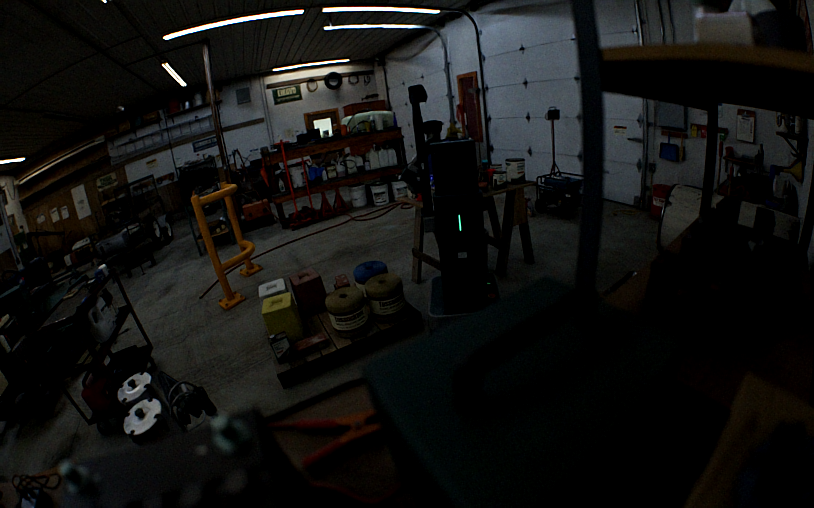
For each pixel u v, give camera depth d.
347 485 0.349
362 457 0.391
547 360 0.259
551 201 3.889
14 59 1.023
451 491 0.165
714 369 0.328
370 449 0.403
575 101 4.135
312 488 0.337
